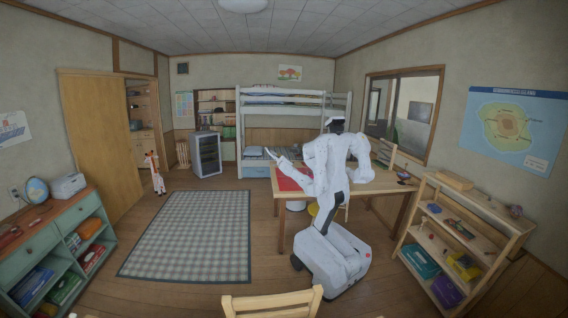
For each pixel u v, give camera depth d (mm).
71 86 1247
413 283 1427
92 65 1500
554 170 528
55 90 1088
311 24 2031
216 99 3691
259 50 3484
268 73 3801
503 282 751
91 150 1635
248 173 3562
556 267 457
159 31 1971
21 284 628
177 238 1950
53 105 1094
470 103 1095
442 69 1309
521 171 732
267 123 4214
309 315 722
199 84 3714
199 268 1603
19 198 793
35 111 915
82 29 1218
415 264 1432
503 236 816
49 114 1064
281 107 3171
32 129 907
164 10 1434
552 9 376
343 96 3468
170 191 2972
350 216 2530
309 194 1264
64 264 958
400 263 1683
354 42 2542
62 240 951
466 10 898
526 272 616
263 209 2654
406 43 1712
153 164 2730
